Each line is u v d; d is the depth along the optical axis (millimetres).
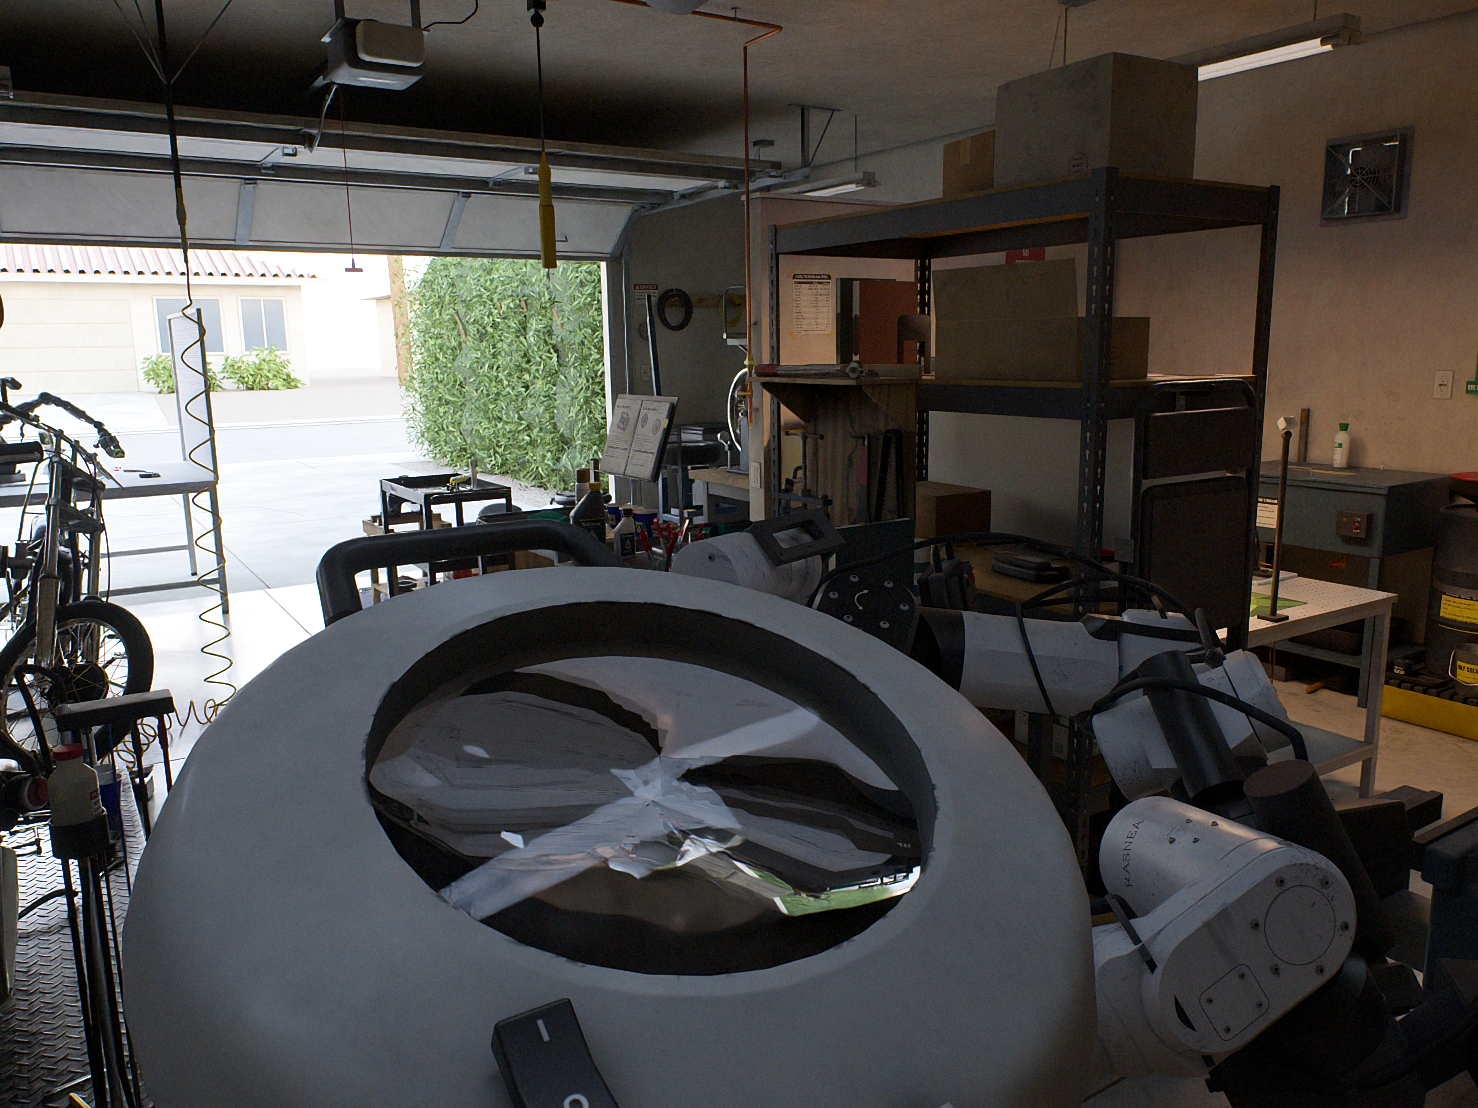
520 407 12047
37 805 2410
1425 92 4533
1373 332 4816
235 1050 163
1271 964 475
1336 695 4621
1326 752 3382
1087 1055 206
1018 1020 189
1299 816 524
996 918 205
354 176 5945
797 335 4822
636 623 280
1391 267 4722
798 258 4766
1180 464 2384
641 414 3703
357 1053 161
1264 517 4722
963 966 193
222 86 5279
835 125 6456
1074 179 2293
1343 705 4495
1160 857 534
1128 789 761
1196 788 689
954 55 4916
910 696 263
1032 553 3072
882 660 279
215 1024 167
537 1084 153
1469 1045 508
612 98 5663
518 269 11705
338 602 281
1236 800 695
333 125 4779
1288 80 5002
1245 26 4528
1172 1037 467
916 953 191
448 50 4705
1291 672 4822
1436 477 4491
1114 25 4484
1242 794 695
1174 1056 473
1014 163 2635
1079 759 2457
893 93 5648
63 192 5738
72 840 1546
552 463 11137
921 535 3303
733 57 4892
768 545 791
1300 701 4552
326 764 207
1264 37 3448
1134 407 2380
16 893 1992
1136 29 4547
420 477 5749
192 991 171
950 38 4639
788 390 2959
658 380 6890
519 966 173
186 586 6233
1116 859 570
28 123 4304
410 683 239
